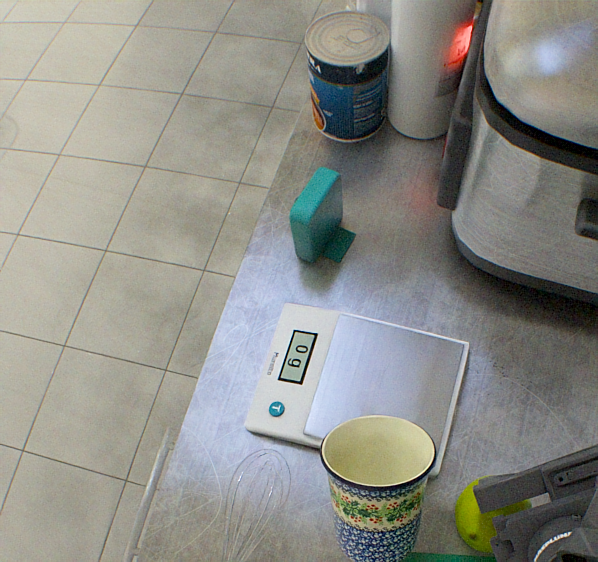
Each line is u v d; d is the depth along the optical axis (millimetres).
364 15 564
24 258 1587
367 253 619
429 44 519
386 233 624
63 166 1660
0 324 1541
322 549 549
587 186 425
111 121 1696
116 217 1610
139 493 1429
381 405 552
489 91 410
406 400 553
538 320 599
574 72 357
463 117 453
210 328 1525
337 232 621
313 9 1797
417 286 609
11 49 1799
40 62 1774
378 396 554
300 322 583
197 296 1547
